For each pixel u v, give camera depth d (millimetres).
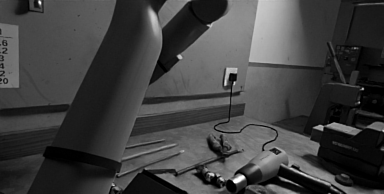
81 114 149
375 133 651
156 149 731
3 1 528
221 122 1107
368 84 6005
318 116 1226
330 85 1176
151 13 188
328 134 750
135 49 171
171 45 475
